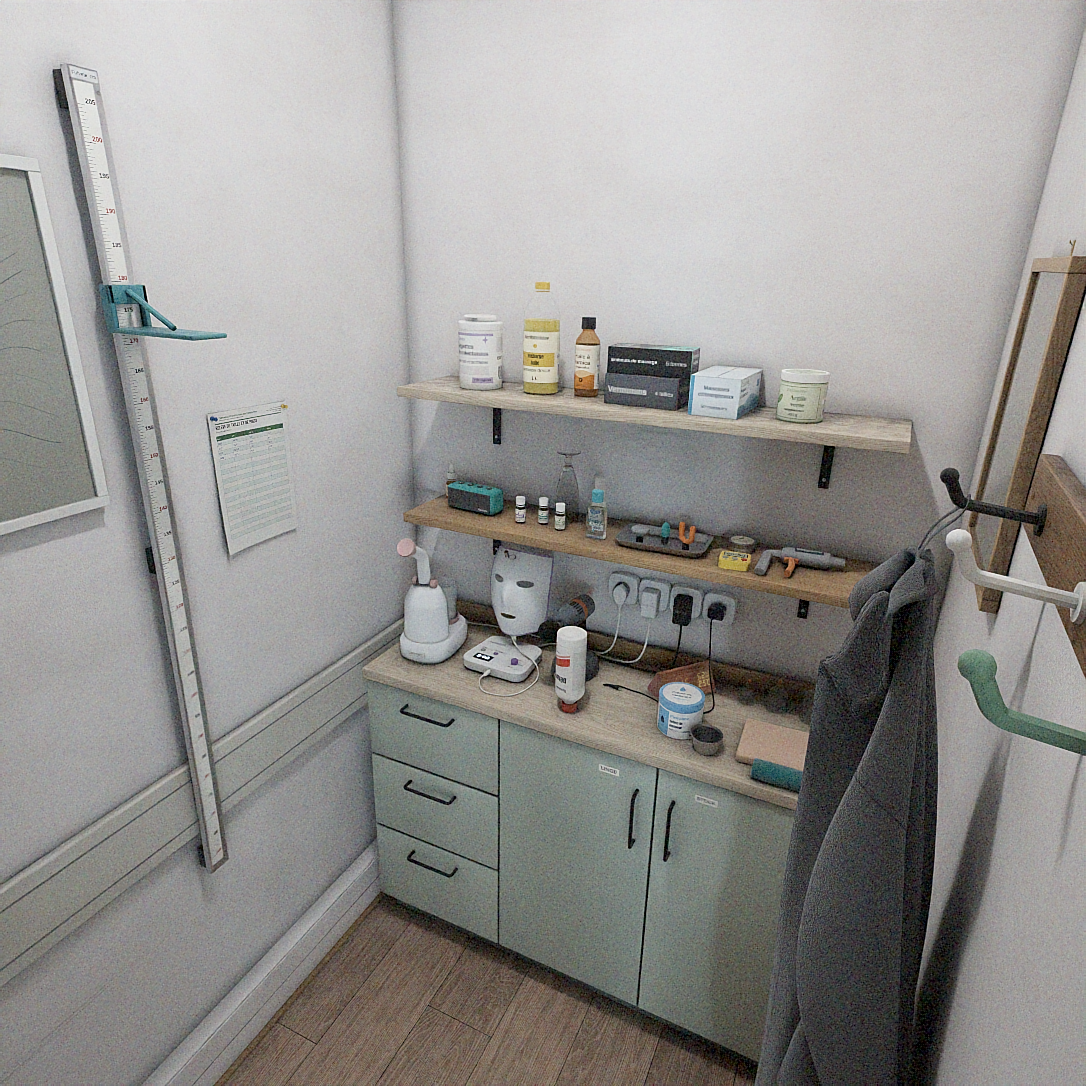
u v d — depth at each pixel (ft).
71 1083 4.807
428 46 5.713
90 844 4.529
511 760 5.898
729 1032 5.778
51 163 3.752
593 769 5.564
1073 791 1.819
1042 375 2.848
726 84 4.928
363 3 5.468
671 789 5.311
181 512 4.766
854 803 2.690
